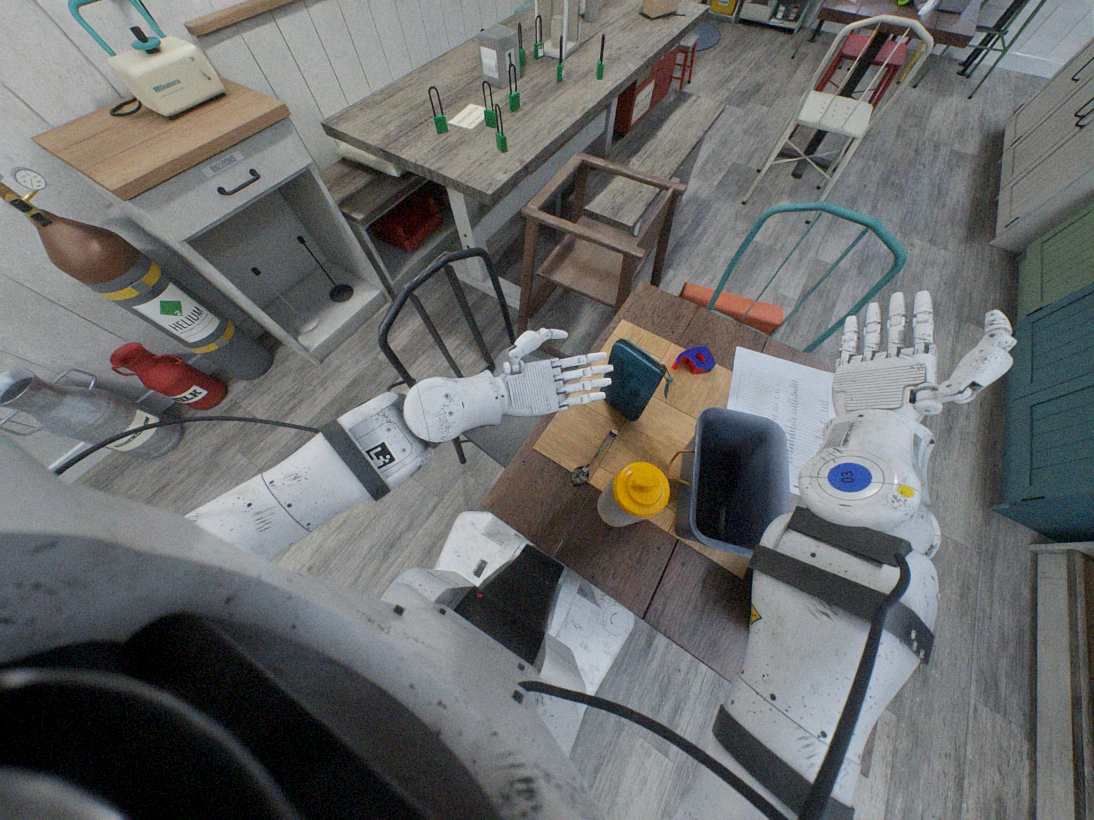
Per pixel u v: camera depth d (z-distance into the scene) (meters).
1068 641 1.067
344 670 0.105
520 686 0.195
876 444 0.283
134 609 0.082
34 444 1.243
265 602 0.107
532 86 1.295
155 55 0.904
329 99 1.441
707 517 0.586
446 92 1.275
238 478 1.379
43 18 0.884
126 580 0.078
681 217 2.101
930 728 1.034
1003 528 1.289
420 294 1.821
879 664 0.222
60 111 0.967
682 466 0.613
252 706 0.077
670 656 1.114
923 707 1.056
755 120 2.612
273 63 1.247
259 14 1.160
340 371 1.605
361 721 0.086
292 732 0.076
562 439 0.654
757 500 0.507
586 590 0.890
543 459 0.640
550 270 1.206
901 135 2.514
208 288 1.449
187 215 0.973
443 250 1.963
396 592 0.284
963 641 1.131
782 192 2.212
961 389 0.285
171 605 0.089
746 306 1.378
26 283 1.060
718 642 0.512
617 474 0.415
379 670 0.120
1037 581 1.210
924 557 0.242
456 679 0.133
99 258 1.008
